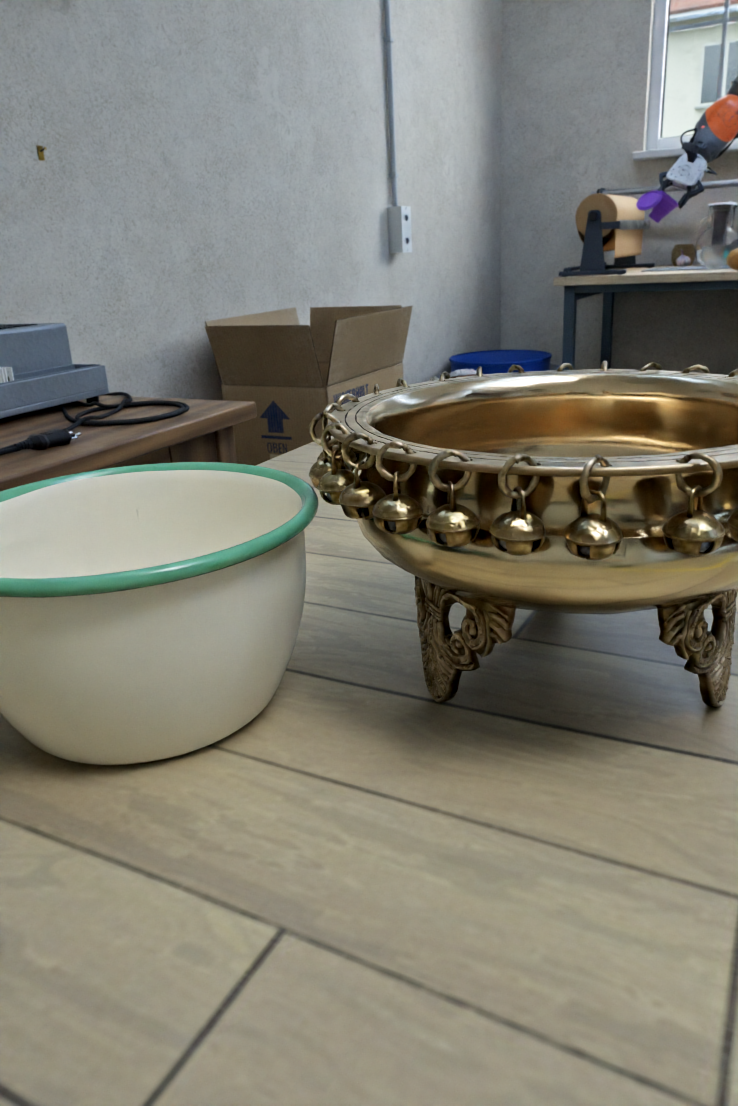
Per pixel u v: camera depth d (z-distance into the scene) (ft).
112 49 5.558
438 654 1.117
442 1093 0.624
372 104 8.663
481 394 1.354
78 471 3.203
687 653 1.017
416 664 1.267
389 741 1.073
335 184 8.212
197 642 0.955
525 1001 0.695
